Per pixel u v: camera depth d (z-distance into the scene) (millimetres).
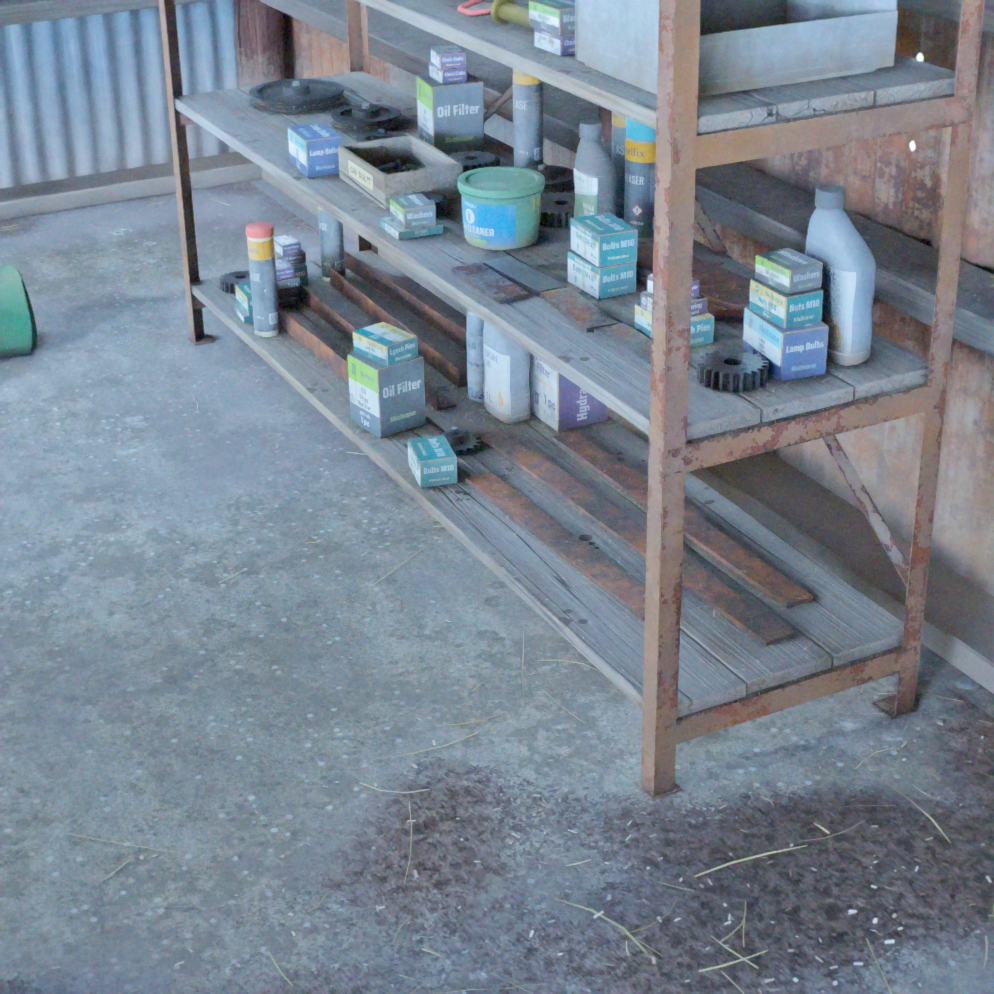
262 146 3518
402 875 2400
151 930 2308
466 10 2608
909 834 2459
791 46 2250
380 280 3980
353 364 3306
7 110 4988
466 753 2653
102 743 2688
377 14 4533
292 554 3208
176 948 2277
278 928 2309
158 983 2219
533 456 3207
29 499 3419
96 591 3099
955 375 2911
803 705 2752
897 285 2753
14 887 2388
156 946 2281
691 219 2183
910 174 2900
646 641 2461
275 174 3399
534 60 2406
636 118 2197
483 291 2762
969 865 2396
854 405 2428
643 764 2551
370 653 2906
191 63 5185
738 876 2386
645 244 2958
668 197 2159
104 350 4087
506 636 2947
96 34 5020
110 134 5149
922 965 2226
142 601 3066
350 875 2402
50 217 4974
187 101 3844
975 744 2647
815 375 2456
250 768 2626
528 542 2939
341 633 2963
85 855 2448
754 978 2210
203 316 4268
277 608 3039
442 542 3240
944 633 2839
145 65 5130
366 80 3981
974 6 2255
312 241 4747
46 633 2976
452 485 3129
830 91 2240
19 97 4994
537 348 2576
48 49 4968
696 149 2146
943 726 2692
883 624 2690
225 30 5193
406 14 2722
